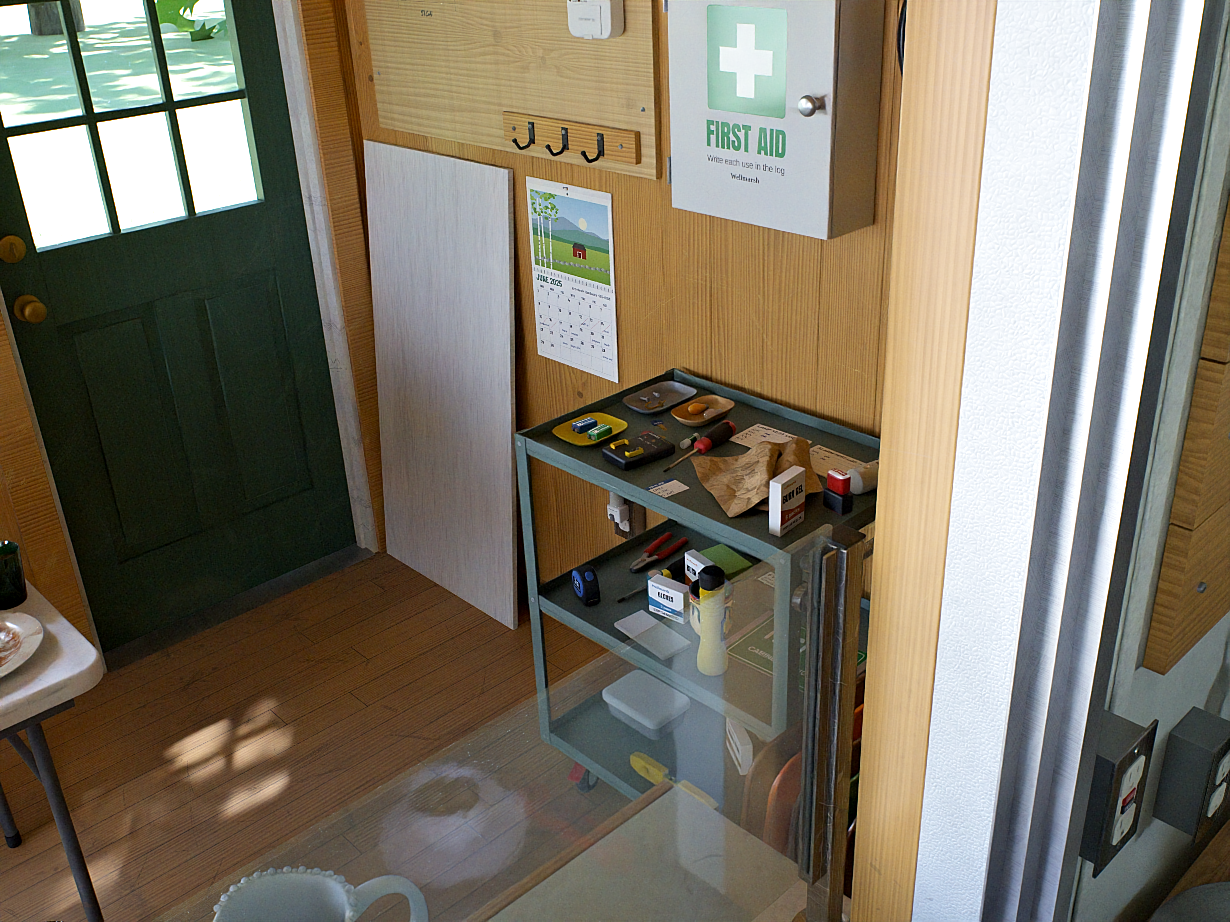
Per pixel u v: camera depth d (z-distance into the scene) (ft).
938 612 2.737
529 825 8.326
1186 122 1.953
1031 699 2.670
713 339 8.041
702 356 8.174
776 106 6.475
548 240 8.938
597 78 7.926
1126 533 2.323
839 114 6.280
